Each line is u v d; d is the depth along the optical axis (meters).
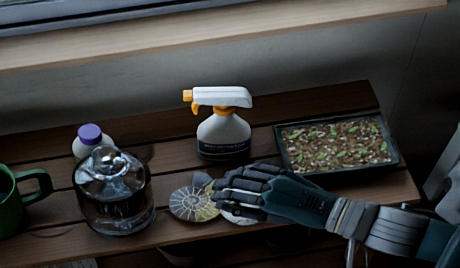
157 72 1.763
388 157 1.742
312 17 1.677
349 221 1.433
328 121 1.777
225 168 1.769
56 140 1.796
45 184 1.653
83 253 1.680
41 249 1.683
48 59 1.626
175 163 1.773
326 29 1.740
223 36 1.655
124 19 1.669
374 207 1.444
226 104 1.609
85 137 1.624
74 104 1.810
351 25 1.744
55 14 1.638
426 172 2.418
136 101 1.843
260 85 1.878
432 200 2.378
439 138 2.265
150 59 1.719
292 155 1.743
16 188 1.602
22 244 1.688
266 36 1.678
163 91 1.829
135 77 1.764
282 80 1.877
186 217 1.703
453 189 0.959
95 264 2.065
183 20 1.671
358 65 1.880
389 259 2.296
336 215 1.438
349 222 1.433
